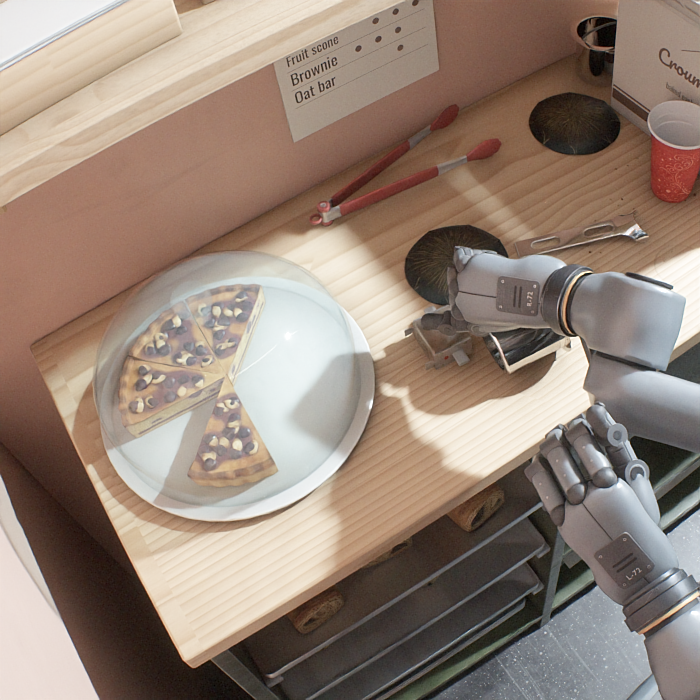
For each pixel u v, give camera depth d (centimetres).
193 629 83.5
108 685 94.2
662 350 73.2
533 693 159.8
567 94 115.7
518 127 114.8
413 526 87.7
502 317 84.0
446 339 94.6
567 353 95.0
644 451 145.4
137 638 127.1
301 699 124.5
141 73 62.6
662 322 72.5
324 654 127.9
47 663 77.8
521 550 132.8
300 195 112.9
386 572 115.2
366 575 115.3
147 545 89.1
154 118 62.8
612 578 68.5
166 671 132.8
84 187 94.6
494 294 83.5
